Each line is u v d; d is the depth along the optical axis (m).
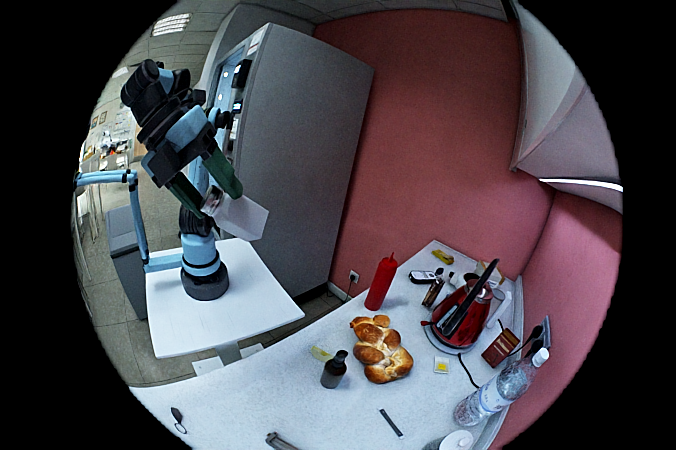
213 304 0.469
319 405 0.322
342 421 0.290
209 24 1.096
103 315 0.533
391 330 0.496
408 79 1.153
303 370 0.403
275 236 1.205
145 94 0.108
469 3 0.553
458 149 1.070
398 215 1.403
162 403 0.138
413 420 0.295
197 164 0.407
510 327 0.599
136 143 4.008
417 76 1.109
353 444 0.232
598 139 0.059
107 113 2.096
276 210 1.138
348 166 1.436
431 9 0.838
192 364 0.844
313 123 1.072
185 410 0.171
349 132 1.303
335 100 1.103
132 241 0.793
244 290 0.558
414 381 0.409
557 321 0.287
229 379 0.314
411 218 1.346
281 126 0.941
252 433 0.205
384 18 1.093
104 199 1.876
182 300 0.431
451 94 1.008
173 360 0.780
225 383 0.299
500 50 0.683
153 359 0.669
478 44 0.765
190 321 0.386
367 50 1.275
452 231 1.180
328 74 0.978
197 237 0.433
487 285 0.518
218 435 0.157
